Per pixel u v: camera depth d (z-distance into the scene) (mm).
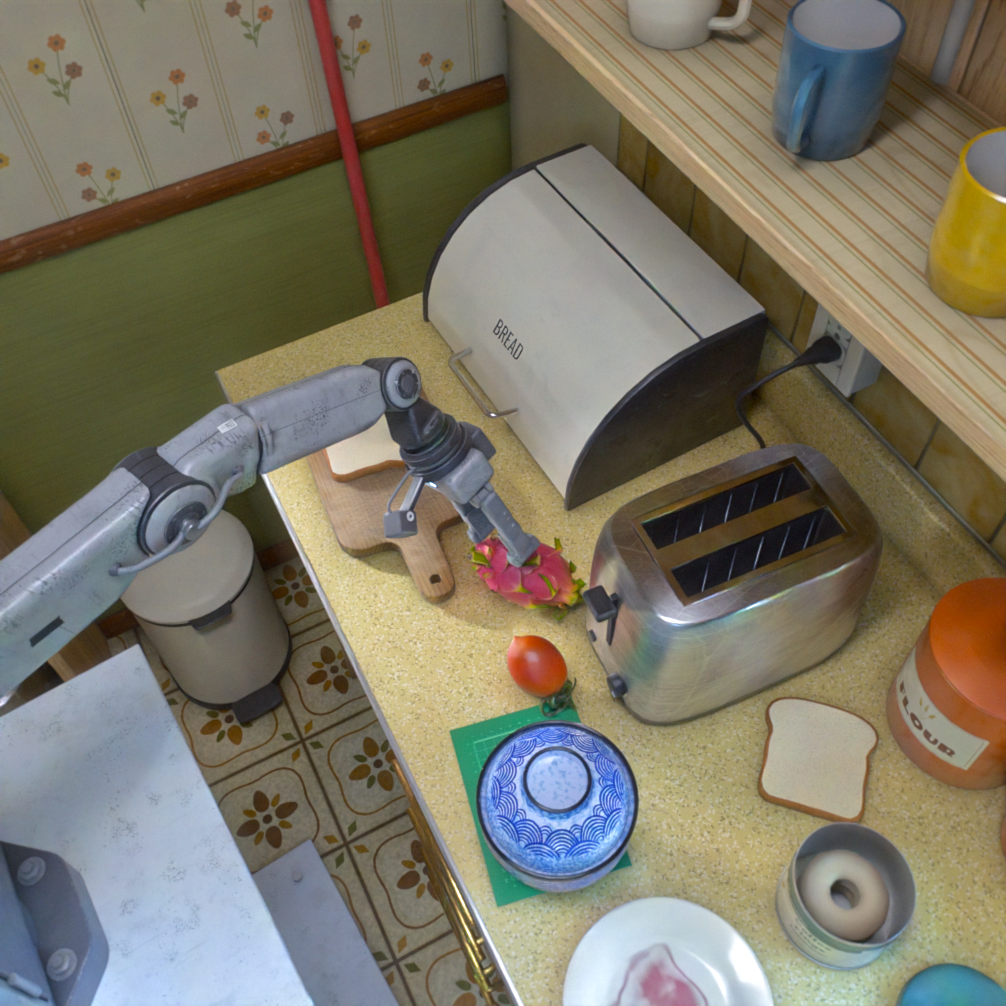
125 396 1755
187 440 782
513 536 1015
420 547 1169
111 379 1716
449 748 1043
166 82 1404
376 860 1882
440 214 1796
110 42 1333
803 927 877
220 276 1672
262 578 1938
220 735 2041
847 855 910
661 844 977
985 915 927
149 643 2172
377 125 1597
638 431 1163
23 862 954
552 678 1031
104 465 1844
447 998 1739
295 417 840
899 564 1149
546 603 1102
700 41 893
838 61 724
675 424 1193
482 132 1713
